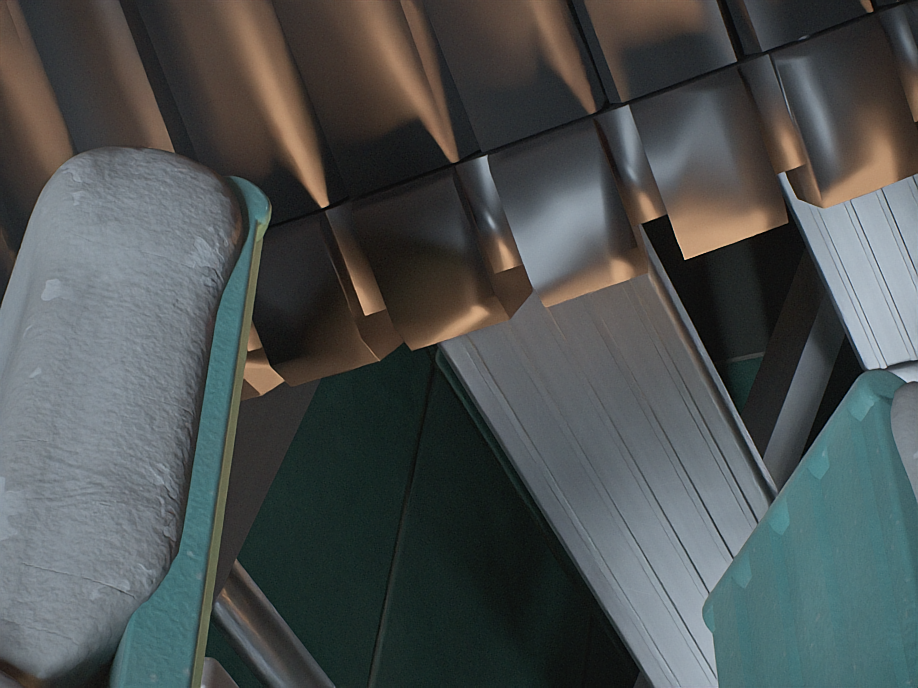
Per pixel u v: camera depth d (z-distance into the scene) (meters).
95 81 0.178
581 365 0.741
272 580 0.936
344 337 0.173
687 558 0.802
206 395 0.124
